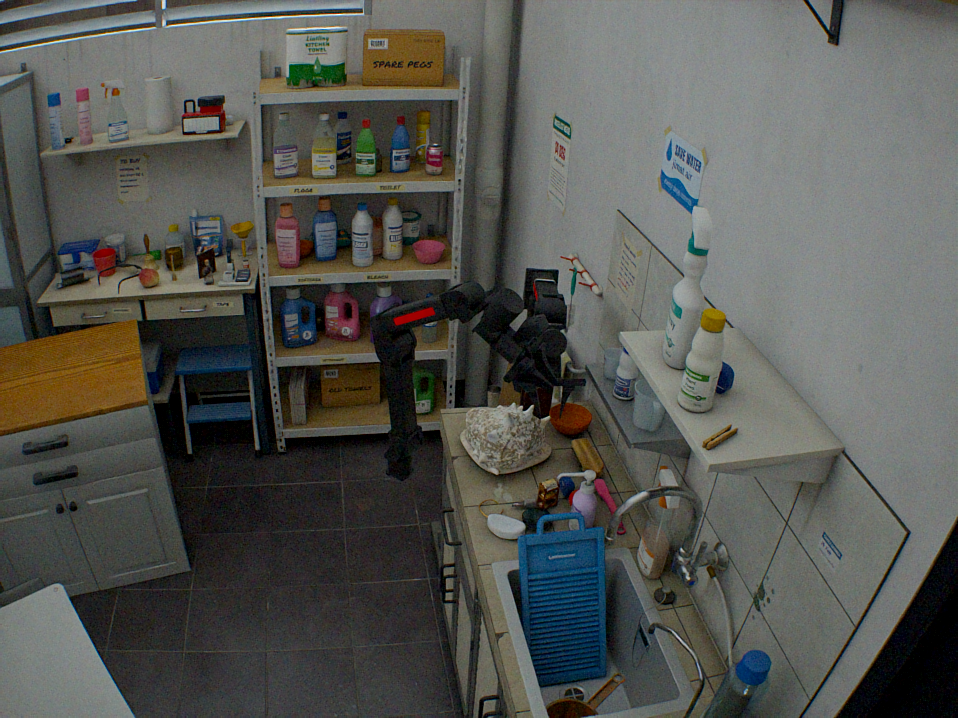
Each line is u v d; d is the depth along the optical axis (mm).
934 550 818
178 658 2227
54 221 2875
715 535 1442
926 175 807
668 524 1675
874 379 953
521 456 1855
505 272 3311
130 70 2628
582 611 1624
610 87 1899
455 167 2925
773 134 1163
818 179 1051
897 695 926
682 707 1290
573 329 2371
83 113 2494
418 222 3101
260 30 2672
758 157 1221
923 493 846
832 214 1026
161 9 2556
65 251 2803
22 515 2138
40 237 2759
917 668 890
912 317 864
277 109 2862
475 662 1759
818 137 1036
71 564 2322
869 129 910
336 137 2838
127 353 2422
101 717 1126
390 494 3073
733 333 1320
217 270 2920
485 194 3069
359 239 2864
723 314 1026
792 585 1153
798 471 1039
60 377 2258
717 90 1336
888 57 840
